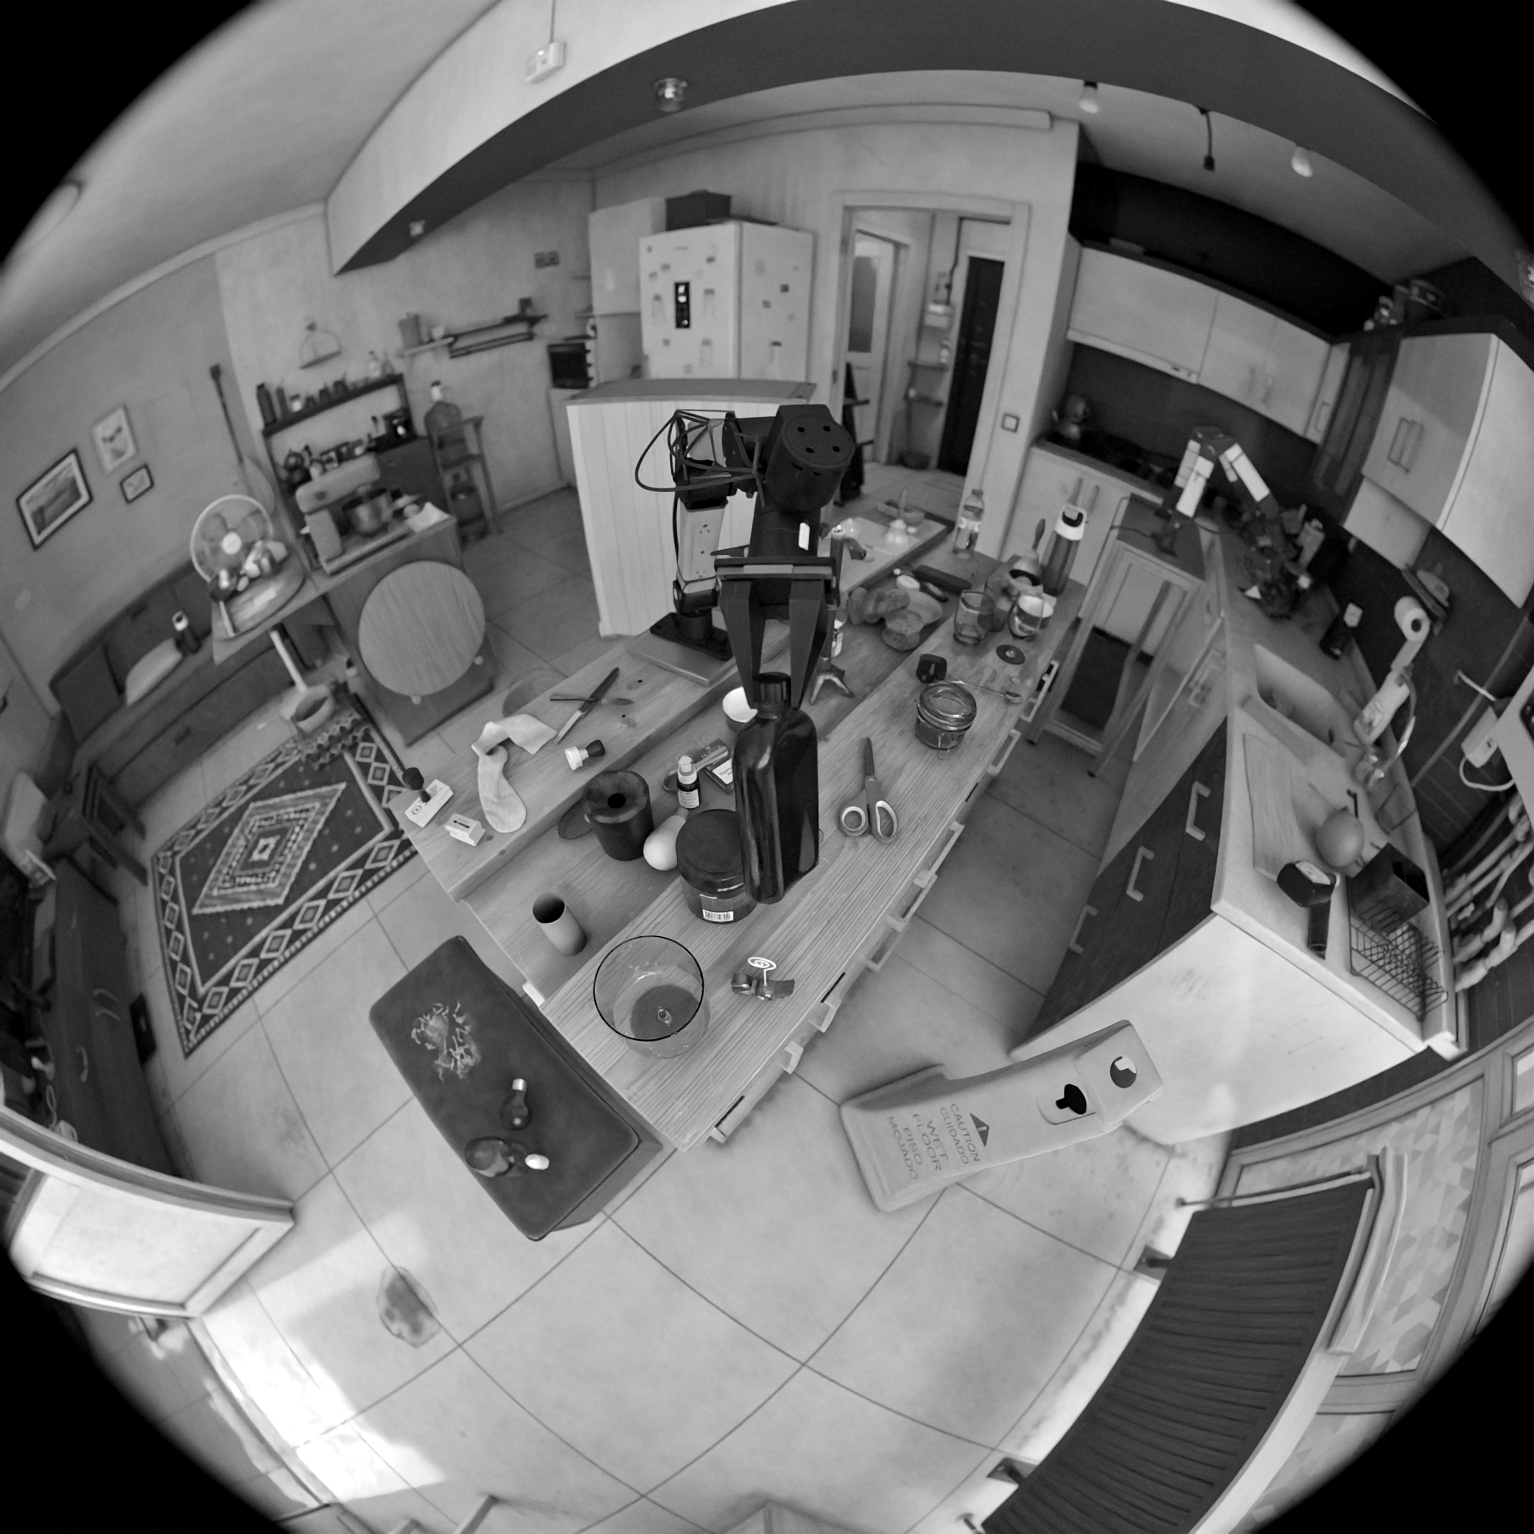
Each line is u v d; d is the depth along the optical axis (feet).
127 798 4.759
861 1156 3.489
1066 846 5.705
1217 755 3.116
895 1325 2.569
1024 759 6.627
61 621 3.712
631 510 6.442
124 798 4.702
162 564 5.479
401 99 2.015
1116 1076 1.690
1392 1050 1.386
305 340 5.453
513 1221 2.111
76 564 3.669
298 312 5.252
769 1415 2.006
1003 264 9.658
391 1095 3.532
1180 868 2.868
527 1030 2.943
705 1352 2.407
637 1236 3.062
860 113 4.511
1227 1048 2.347
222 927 4.232
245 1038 3.477
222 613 4.115
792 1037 1.968
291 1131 3.004
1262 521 4.445
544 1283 2.669
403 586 5.254
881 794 2.647
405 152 2.655
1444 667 2.090
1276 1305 1.060
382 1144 3.200
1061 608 4.034
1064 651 8.393
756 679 1.431
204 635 6.025
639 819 2.275
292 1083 3.334
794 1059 2.325
